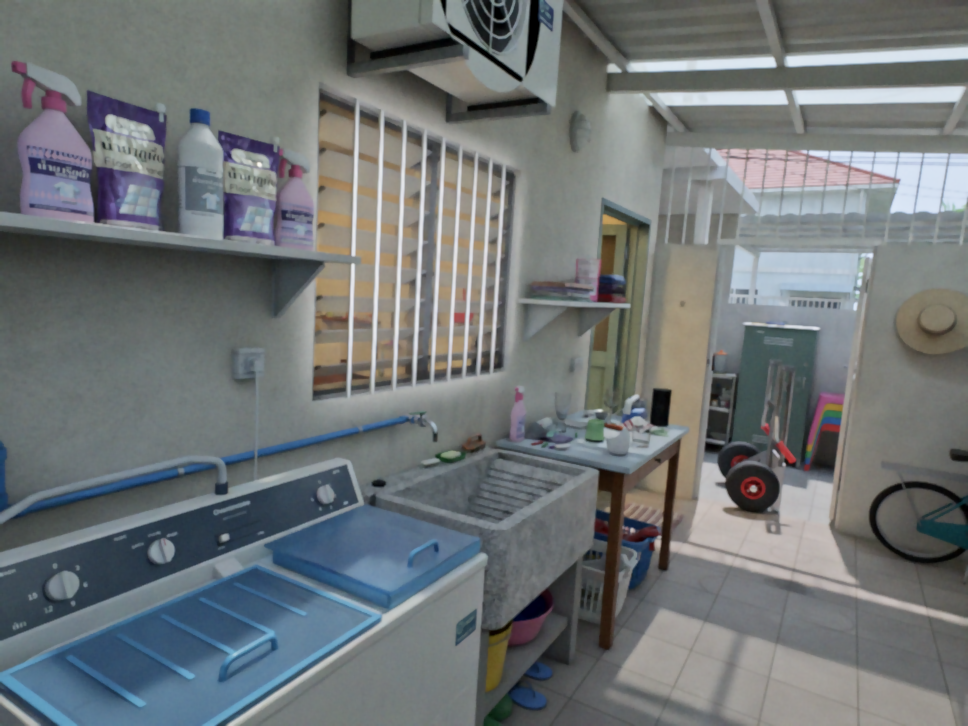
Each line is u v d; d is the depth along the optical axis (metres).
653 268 4.632
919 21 2.506
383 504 1.910
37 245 1.163
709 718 2.205
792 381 4.382
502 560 1.732
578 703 2.235
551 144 2.935
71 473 1.260
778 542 3.898
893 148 3.863
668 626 2.801
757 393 5.839
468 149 2.369
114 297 1.290
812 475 5.545
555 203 3.049
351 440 1.964
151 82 1.307
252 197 1.420
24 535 1.202
